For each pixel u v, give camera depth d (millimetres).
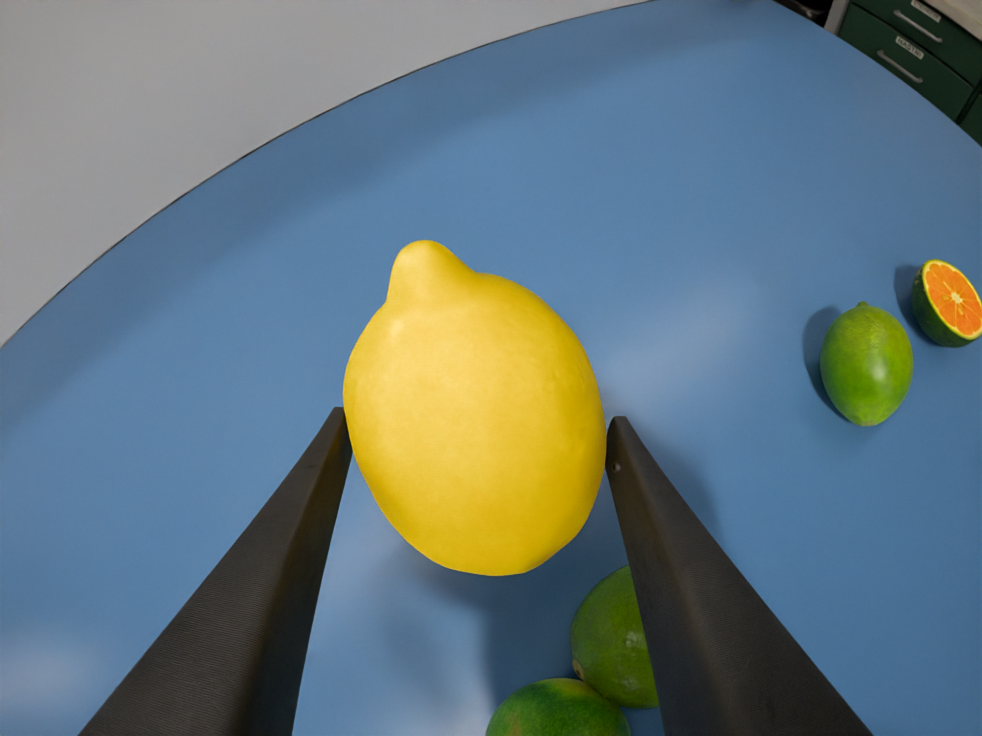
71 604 194
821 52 363
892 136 297
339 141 334
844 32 882
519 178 293
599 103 324
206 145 316
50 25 164
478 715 166
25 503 226
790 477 195
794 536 182
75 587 199
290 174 324
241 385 247
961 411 191
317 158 328
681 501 85
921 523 171
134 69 231
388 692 173
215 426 237
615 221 270
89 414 251
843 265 242
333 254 280
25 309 296
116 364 266
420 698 171
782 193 271
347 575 198
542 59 362
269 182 323
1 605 192
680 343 231
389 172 309
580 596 185
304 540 76
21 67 169
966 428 186
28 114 196
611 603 143
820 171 279
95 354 273
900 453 189
